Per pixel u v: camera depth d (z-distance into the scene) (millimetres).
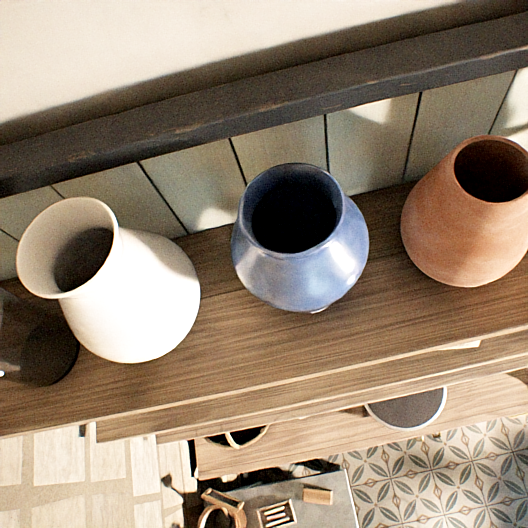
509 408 1335
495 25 396
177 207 572
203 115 404
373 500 2025
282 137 486
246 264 412
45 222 398
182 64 418
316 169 390
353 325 548
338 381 813
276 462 1377
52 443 763
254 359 550
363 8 397
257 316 571
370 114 477
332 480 1359
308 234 531
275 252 363
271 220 500
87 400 560
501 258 429
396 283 561
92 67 401
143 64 409
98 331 424
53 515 717
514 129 548
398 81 395
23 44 366
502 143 406
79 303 395
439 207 417
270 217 496
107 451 941
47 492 718
